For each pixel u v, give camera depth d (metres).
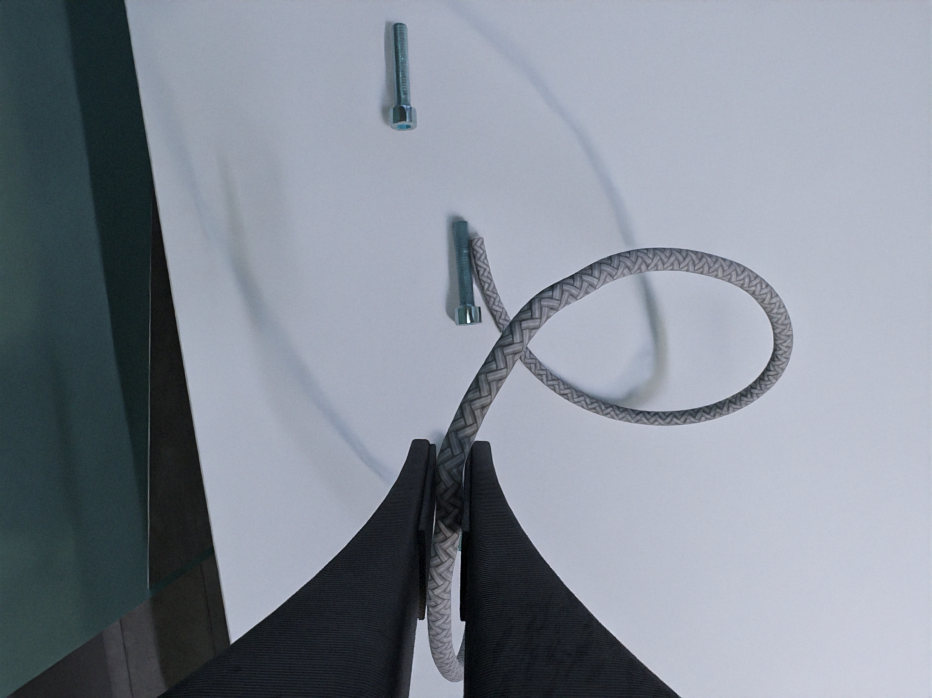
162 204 0.262
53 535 0.716
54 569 0.718
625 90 0.249
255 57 0.259
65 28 0.722
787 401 0.246
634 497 0.250
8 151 0.645
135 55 0.262
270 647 0.080
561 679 0.077
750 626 0.248
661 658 0.250
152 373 0.903
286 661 0.078
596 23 0.250
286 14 0.258
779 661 0.247
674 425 0.237
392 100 0.255
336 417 0.258
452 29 0.253
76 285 0.748
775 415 0.246
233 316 0.260
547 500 0.252
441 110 0.254
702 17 0.247
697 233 0.248
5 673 0.650
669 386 0.249
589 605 0.252
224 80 0.260
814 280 0.245
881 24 0.242
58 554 0.724
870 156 0.243
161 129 0.262
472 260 0.254
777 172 0.245
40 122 0.687
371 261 0.256
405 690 0.089
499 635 0.083
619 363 0.250
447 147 0.254
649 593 0.250
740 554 0.248
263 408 0.260
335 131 0.257
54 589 0.718
